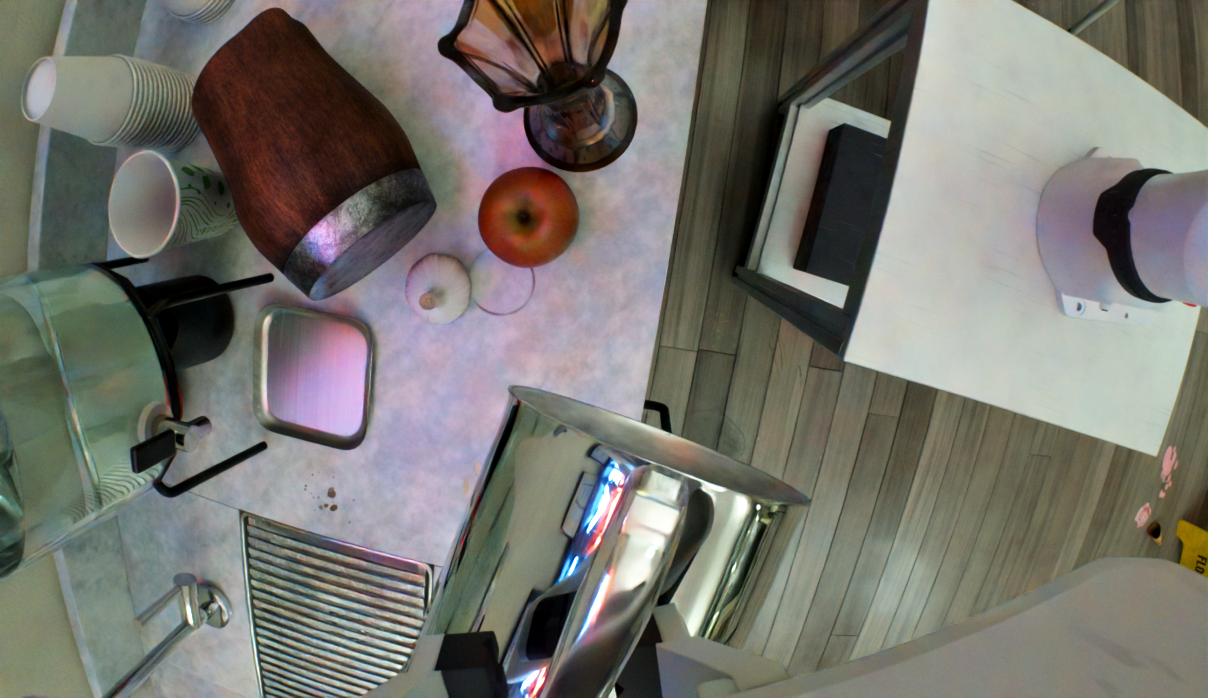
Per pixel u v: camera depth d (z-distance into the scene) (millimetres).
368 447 527
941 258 568
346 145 376
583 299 496
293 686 622
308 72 382
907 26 644
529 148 482
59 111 332
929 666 68
